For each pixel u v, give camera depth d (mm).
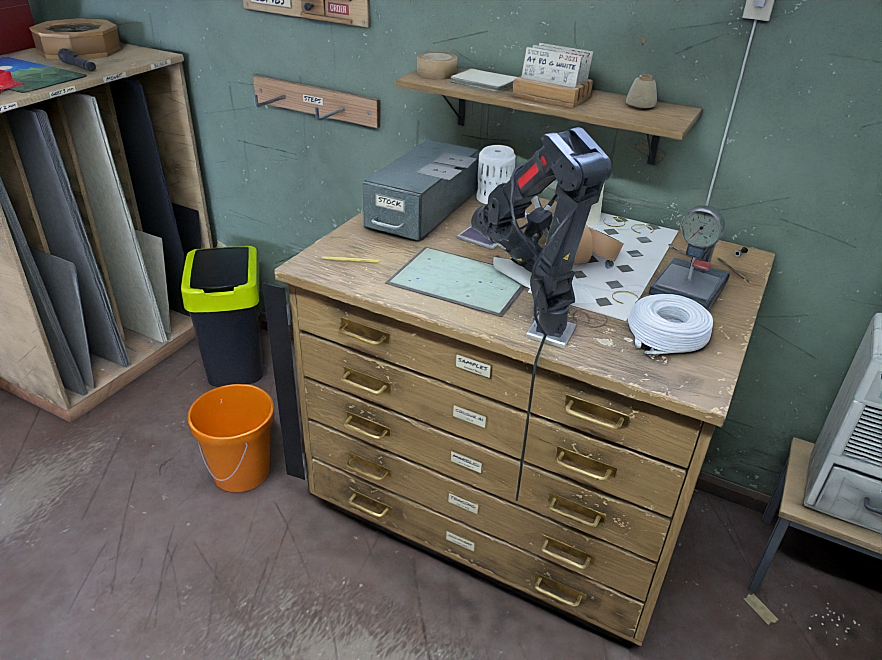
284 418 2032
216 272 2577
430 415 1755
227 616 1946
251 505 2271
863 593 2071
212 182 2804
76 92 2304
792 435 2140
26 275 2285
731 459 2285
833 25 1592
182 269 2872
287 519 2229
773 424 2152
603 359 1461
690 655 1894
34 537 2143
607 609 1797
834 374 1985
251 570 2070
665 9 1737
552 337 1497
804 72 1663
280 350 1890
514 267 1695
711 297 1623
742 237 1920
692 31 1733
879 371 1609
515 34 1943
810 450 2068
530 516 1763
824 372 1996
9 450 2438
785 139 1752
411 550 2146
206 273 2569
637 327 1500
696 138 1851
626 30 1803
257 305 2659
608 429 1510
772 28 1650
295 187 2607
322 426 1994
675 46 1767
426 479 1887
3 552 2095
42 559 2079
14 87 2121
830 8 1579
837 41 1603
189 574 2053
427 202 1835
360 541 2168
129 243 2603
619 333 1541
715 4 1681
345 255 1791
